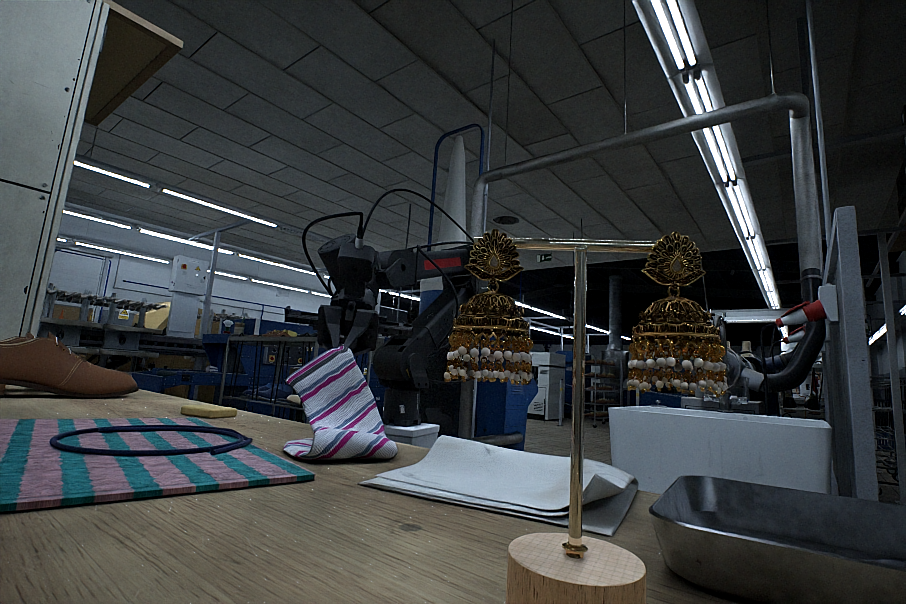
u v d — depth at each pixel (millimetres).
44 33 1121
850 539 259
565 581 143
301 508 281
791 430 1206
